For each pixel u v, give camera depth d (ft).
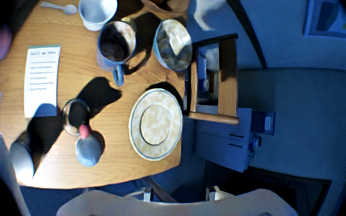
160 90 1.156
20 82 0.309
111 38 0.821
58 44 0.542
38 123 0.459
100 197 0.270
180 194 4.566
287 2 0.902
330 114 1.553
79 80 0.709
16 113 0.284
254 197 0.258
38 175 0.398
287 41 1.810
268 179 7.735
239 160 3.613
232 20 1.908
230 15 1.783
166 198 1.572
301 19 0.990
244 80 4.671
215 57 3.954
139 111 1.044
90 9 0.630
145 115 1.116
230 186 8.081
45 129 0.506
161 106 1.236
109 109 0.896
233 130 3.903
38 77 0.441
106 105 0.877
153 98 1.139
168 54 1.258
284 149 3.124
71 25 0.591
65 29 0.561
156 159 1.154
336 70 1.202
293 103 2.963
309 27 0.937
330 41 0.740
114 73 0.829
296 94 2.858
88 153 0.726
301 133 2.612
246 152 3.477
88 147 0.729
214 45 3.109
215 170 7.246
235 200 0.274
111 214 0.212
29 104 0.389
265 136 3.839
